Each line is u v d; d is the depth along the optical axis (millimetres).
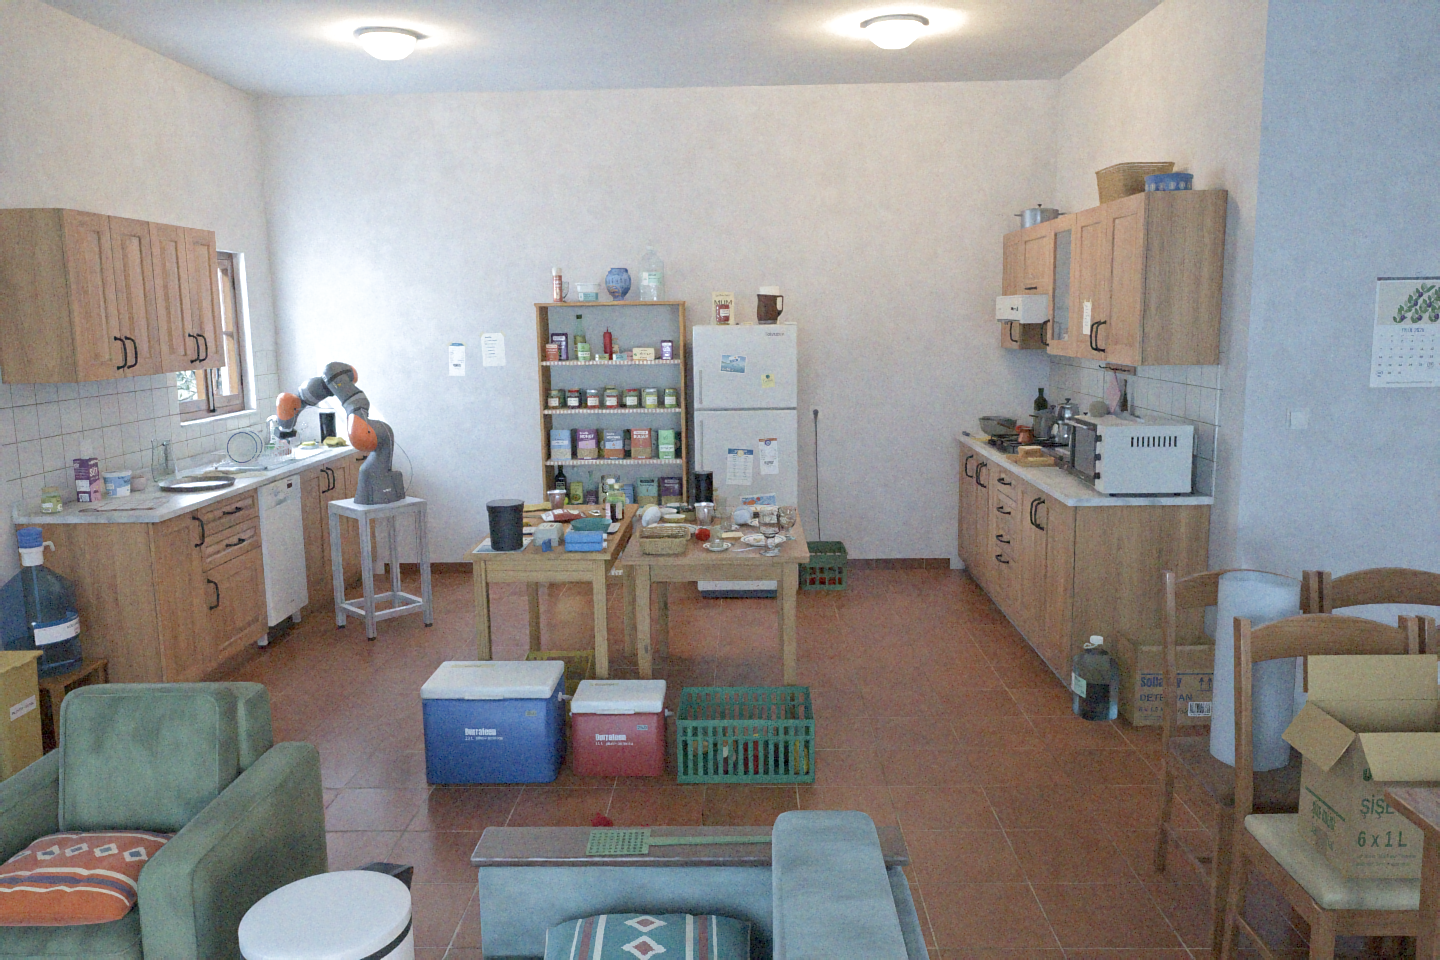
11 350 4366
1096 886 3155
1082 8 5021
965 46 5712
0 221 4289
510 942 2168
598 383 6906
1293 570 4261
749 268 6794
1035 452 5566
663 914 2150
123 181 5264
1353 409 4160
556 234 6794
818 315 6826
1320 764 2313
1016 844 3410
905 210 6715
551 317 6851
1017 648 5375
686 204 6745
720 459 6249
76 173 4895
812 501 7006
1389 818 2290
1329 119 4003
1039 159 6648
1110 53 5652
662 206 6750
